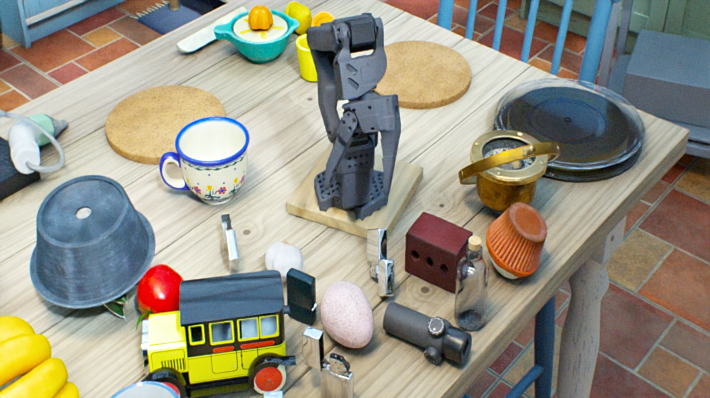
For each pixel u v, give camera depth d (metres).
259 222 1.301
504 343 1.160
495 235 1.182
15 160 1.324
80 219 1.102
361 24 1.108
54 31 3.466
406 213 1.314
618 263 2.489
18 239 1.277
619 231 1.518
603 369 2.208
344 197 1.236
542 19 3.521
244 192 1.355
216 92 1.563
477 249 1.095
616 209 1.323
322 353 1.046
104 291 1.098
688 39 2.826
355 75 1.106
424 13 3.583
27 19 3.341
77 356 1.114
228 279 1.062
